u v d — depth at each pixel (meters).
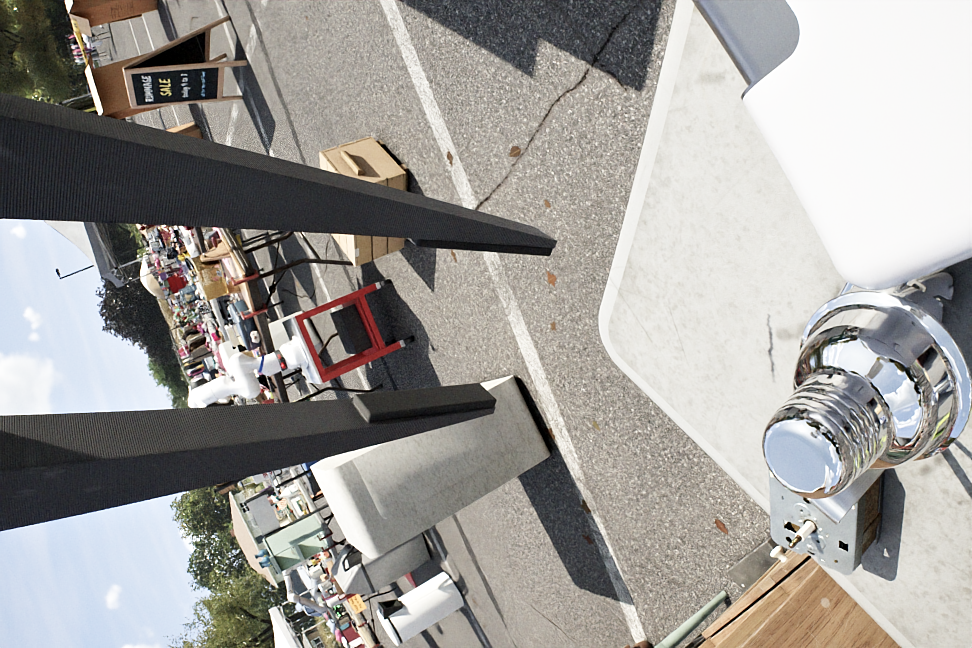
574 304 2.058
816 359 0.259
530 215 2.076
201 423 0.101
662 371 0.646
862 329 0.245
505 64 1.865
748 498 1.665
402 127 2.623
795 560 0.994
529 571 3.413
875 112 0.176
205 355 13.228
